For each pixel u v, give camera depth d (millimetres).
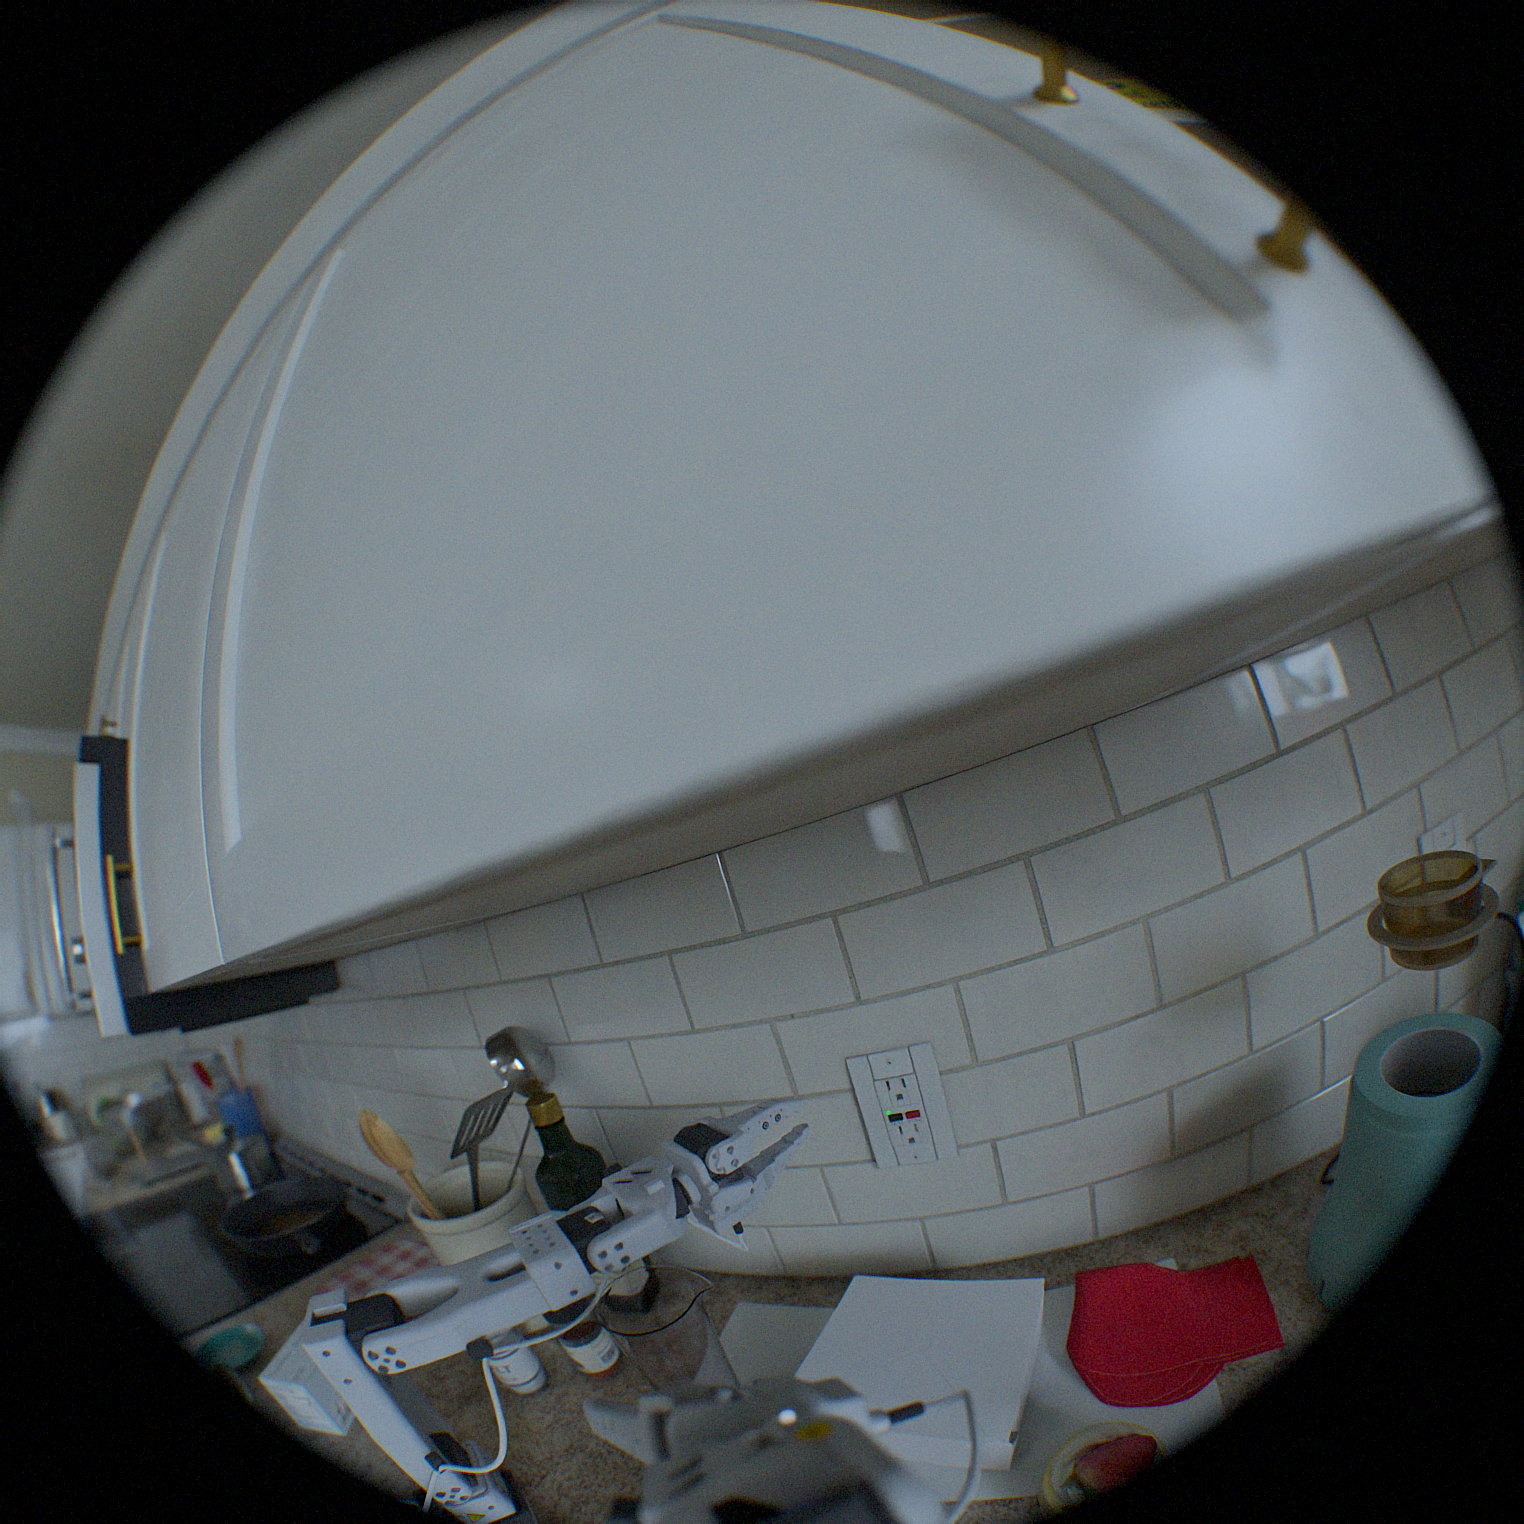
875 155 84
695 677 87
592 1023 474
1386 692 225
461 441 130
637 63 140
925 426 74
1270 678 274
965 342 78
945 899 365
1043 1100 325
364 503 151
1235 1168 249
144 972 377
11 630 604
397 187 246
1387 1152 101
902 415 75
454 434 132
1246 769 283
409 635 131
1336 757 248
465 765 107
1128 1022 308
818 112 91
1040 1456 114
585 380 112
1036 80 55
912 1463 143
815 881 401
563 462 112
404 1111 607
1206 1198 255
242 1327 218
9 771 848
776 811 175
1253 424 51
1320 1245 124
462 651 109
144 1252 270
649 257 109
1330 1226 125
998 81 60
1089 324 68
